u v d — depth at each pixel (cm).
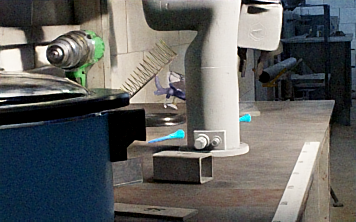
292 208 99.8
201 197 108.6
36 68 197.7
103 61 219.8
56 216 80.6
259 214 97.9
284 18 823.3
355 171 580.2
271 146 149.7
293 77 729.3
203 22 139.6
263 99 659.1
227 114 141.3
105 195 86.6
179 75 215.4
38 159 78.9
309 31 925.5
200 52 139.7
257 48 176.9
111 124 87.9
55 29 202.4
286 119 188.6
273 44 176.4
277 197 106.9
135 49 284.2
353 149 675.8
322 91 785.6
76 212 82.3
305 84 793.4
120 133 88.4
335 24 998.7
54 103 79.4
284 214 96.9
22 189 78.2
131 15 279.6
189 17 140.1
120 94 87.3
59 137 80.3
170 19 141.2
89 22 219.2
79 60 121.8
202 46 139.5
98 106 83.9
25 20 190.7
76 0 219.3
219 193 110.7
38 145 78.8
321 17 938.4
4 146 77.0
